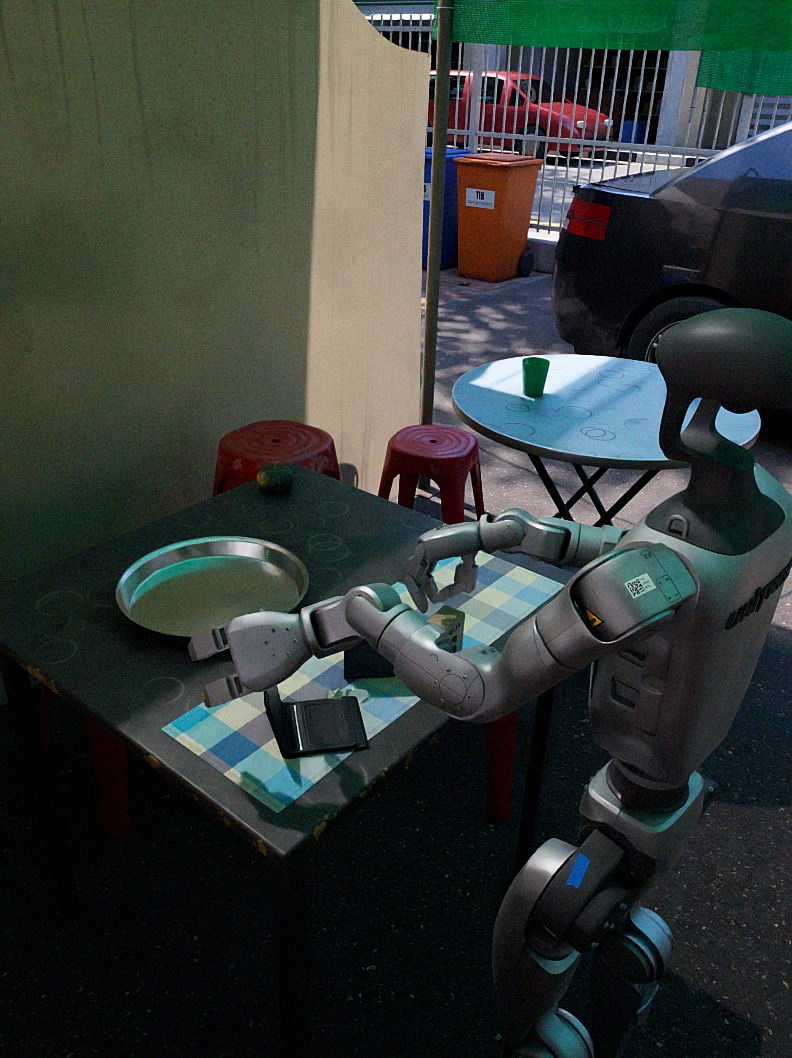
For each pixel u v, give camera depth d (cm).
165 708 114.0
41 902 172.2
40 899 172.8
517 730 221.1
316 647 93.2
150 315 217.0
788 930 171.5
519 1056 111.8
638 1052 149.3
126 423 222.5
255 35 216.3
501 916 103.2
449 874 181.0
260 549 147.4
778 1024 154.4
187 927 168.2
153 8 192.5
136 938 165.8
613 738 92.1
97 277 201.5
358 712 113.7
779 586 85.1
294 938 107.8
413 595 116.0
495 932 105.7
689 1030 153.0
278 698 110.7
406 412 319.4
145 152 201.5
